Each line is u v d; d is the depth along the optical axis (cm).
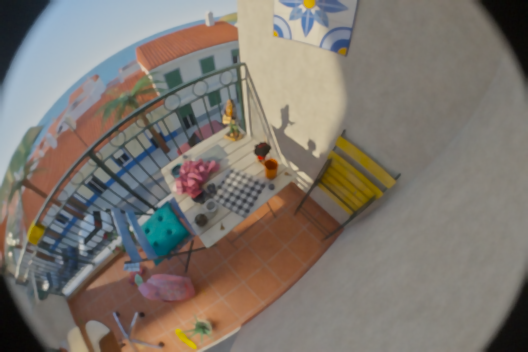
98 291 86.7
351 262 60.0
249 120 152.7
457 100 23.5
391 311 18.0
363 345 15.2
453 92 23.5
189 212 75.8
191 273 118.5
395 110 49.8
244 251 131.6
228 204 78.3
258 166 90.7
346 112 71.3
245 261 127.0
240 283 116.5
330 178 99.8
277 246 134.2
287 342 35.3
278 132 129.1
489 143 10.8
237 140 101.6
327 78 66.6
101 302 80.2
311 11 43.7
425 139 44.2
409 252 28.4
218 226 72.5
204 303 104.7
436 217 25.7
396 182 68.4
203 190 79.1
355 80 56.3
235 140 100.6
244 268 123.7
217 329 92.2
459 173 22.7
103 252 106.1
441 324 5.7
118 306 85.2
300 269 123.0
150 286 71.0
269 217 148.6
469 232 11.6
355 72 53.6
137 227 75.1
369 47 40.6
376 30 32.9
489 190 9.2
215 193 80.3
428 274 16.6
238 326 95.2
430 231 25.1
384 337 13.3
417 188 48.3
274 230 142.0
